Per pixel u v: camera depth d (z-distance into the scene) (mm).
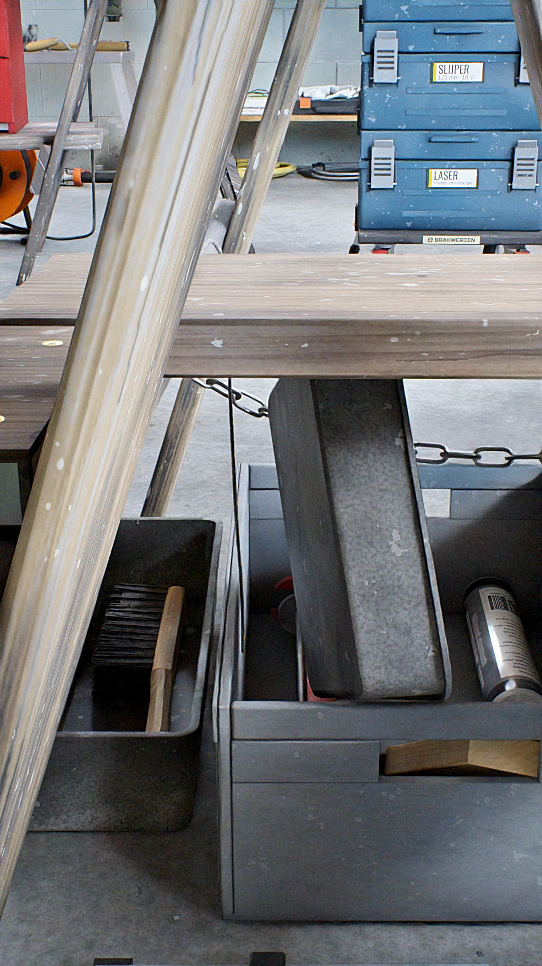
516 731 747
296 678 1083
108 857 874
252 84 4885
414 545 733
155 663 1063
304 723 746
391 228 2652
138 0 4713
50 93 4862
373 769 758
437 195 2617
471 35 2500
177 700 1070
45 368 540
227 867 785
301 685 1004
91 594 528
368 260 782
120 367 379
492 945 789
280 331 629
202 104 350
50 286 709
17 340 588
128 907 824
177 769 874
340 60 4827
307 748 753
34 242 2748
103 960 752
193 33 342
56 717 562
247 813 770
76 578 418
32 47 4458
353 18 4768
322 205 3979
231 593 889
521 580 1186
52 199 3146
